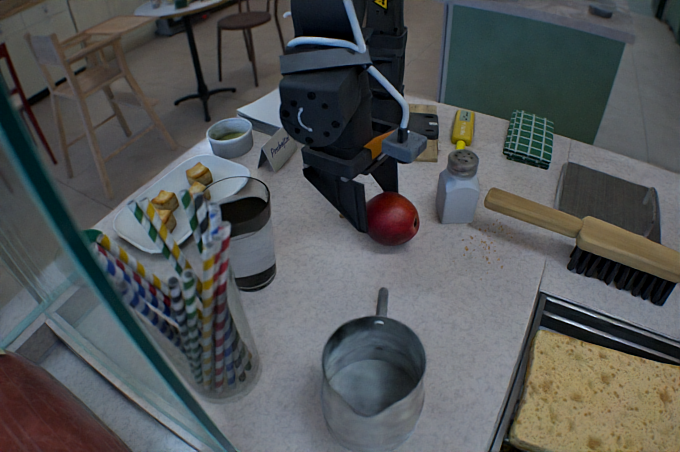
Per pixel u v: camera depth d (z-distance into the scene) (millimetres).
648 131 2428
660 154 2232
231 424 382
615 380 368
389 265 523
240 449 364
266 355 438
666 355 401
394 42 584
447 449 357
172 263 350
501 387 398
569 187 608
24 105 2096
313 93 351
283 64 360
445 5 1552
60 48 1603
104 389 455
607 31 1282
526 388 377
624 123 2497
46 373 361
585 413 347
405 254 535
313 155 467
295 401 400
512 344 433
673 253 429
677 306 445
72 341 450
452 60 1694
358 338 366
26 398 295
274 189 640
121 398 447
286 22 4097
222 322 340
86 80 1942
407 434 345
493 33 1526
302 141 390
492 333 445
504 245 538
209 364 365
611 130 2427
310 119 371
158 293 343
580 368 383
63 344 500
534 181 632
